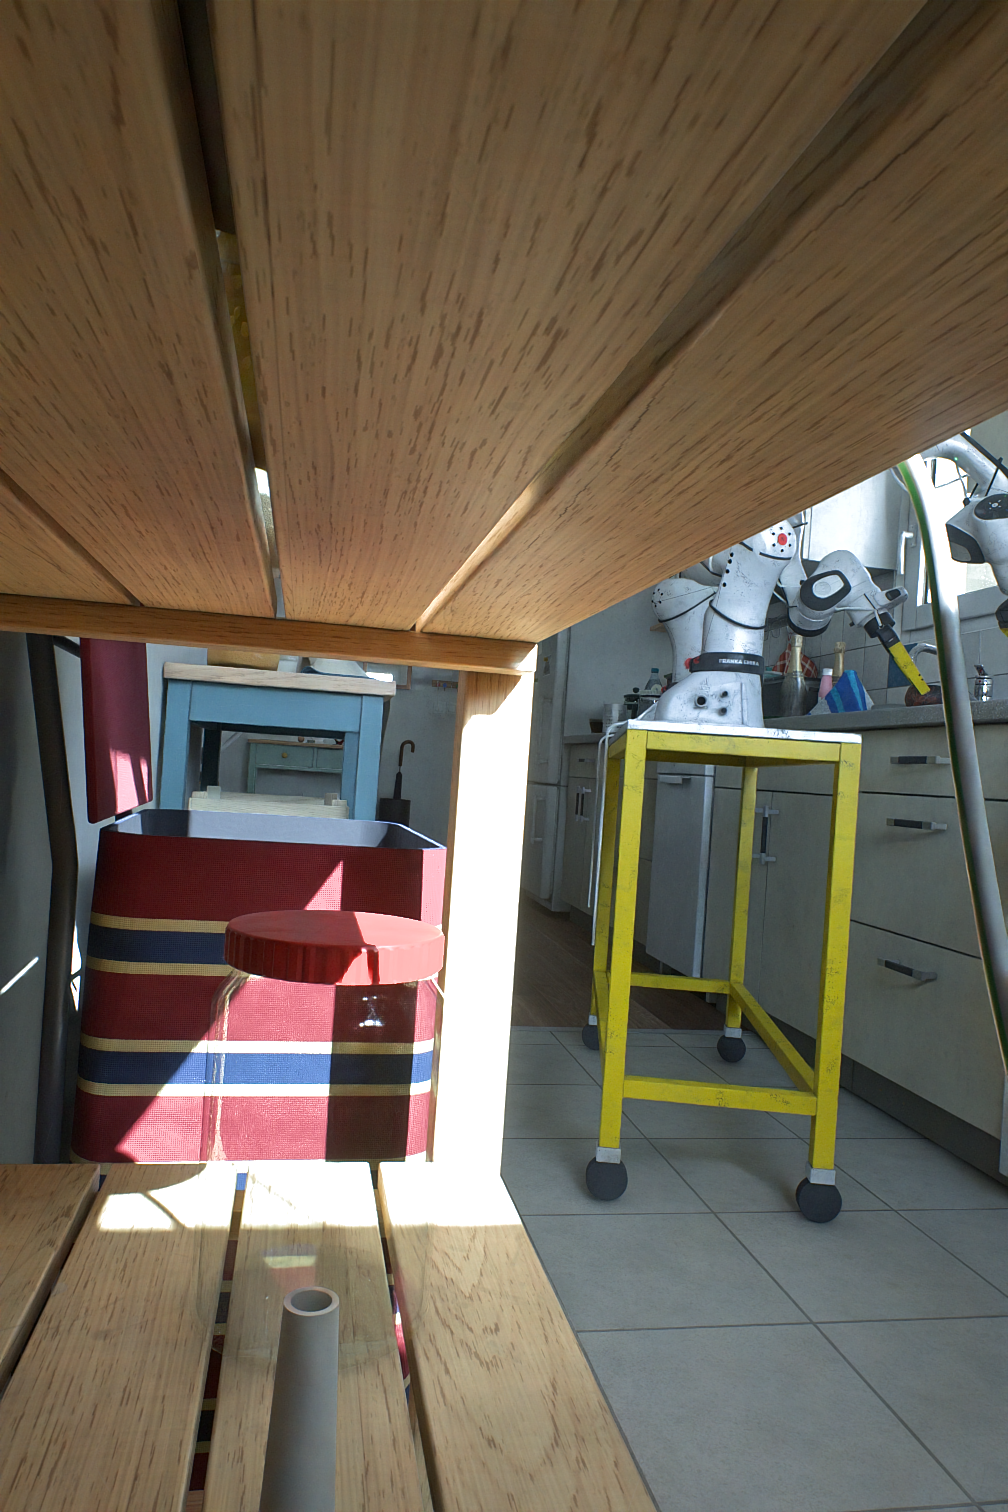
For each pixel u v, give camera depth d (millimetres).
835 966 1645
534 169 132
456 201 140
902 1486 1032
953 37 106
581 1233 1554
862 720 2273
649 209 139
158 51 116
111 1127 682
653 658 5028
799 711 3290
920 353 178
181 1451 351
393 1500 335
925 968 2051
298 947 401
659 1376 1194
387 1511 329
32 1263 470
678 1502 987
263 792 6446
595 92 116
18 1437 352
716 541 325
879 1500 1009
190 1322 431
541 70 113
